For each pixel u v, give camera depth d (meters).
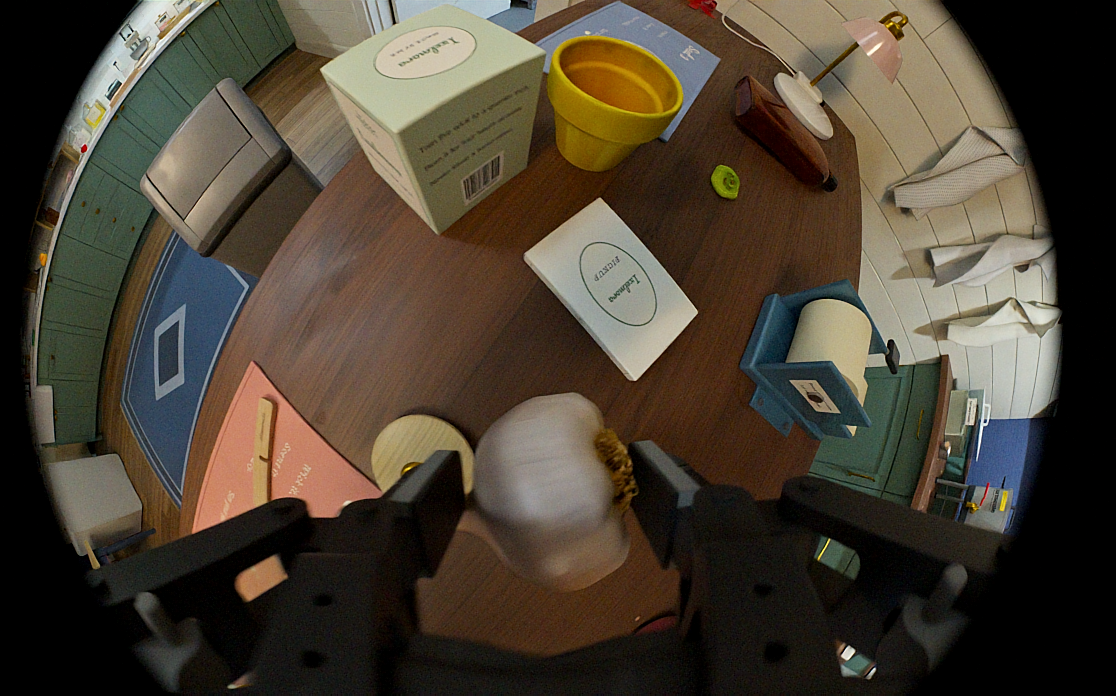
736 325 0.265
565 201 0.253
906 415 0.626
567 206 0.253
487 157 0.191
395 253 0.229
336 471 0.202
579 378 0.239
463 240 0.238
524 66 0.130
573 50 0.177
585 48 0.181
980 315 0.264
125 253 0.684
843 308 0.181
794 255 0.290
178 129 0.250
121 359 0.749
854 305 0.179
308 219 0.221
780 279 0.281
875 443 0.731
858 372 0.162
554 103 0.186
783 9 0.264
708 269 0.266
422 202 0.183
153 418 0.799
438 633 0.195
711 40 0.335
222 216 0.444
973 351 0.334
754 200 0.288
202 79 0.627
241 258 0.584
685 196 0.272
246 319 0.203
